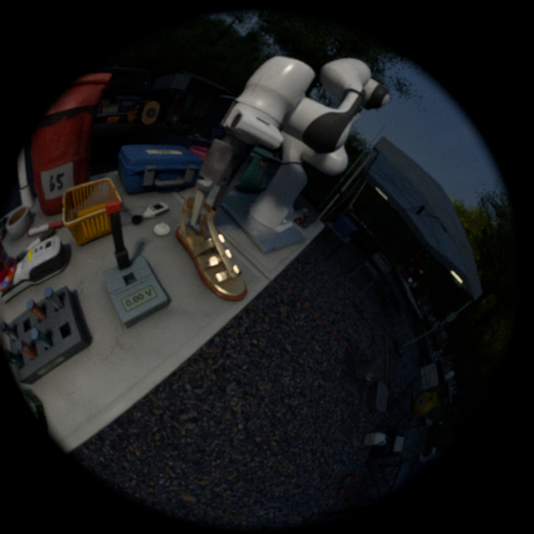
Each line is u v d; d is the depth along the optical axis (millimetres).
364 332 1825
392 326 2518
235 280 349
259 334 1132
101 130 527
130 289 207
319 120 166
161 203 382
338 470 456
